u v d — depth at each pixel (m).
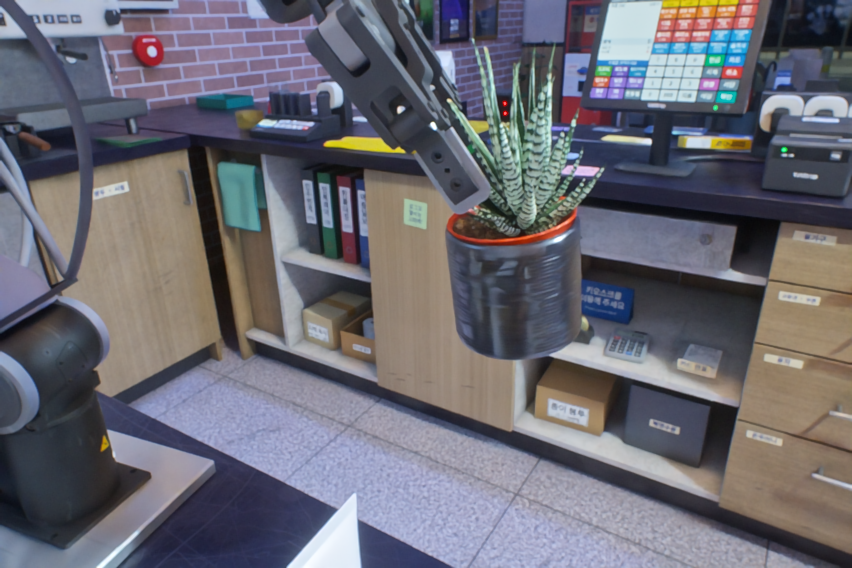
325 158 1.785
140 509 0.458
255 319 2.405
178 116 2.452
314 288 2.321
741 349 1.640
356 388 2.214
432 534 1.588
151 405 2.158
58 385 0.412
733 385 1.485
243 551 0.436
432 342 1.843
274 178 2.033
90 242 1.864
